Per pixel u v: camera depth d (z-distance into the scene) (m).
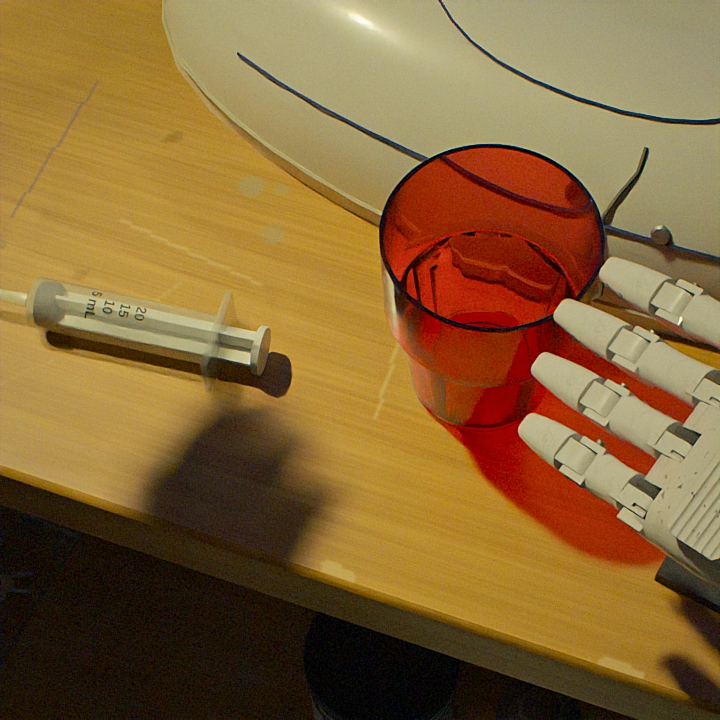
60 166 0.688
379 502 0.623
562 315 0.538
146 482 0.625
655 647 0.599
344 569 0.611
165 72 0.711
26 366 0.646
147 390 0.642
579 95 0.616
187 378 0.645
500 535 0.617
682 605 0.606
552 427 0.519
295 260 0.669
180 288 0.663
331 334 0.654
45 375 0.645
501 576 0.610
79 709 1.280
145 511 0.620
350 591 0.610
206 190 0.684
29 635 1.306
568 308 0.537
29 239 0.672
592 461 0.501
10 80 0.708
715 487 0.442
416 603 0.605
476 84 0.623
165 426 0.636
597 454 0.501
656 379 0.499
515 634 0.600
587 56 0.622
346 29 0.639
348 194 0.671
